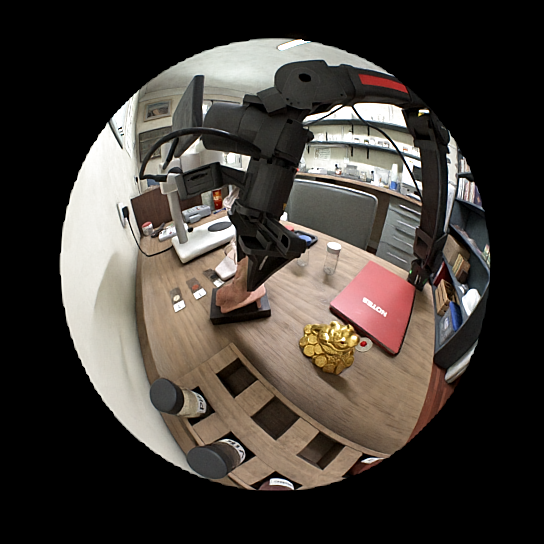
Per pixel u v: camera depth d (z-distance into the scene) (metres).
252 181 0.139
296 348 0.194
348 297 0.252
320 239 0.466
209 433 0.072
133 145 0.640
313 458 0.064
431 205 0.159
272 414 0.115
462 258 0.565
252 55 0.477
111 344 0.090
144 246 0.490
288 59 0.573
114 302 0.148
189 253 0.359
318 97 0.083
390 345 0.162
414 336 0.170
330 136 1.619
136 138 0.819
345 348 0.144
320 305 0.257
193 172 0.106
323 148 1.803
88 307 0.069
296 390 0.144
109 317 0.114
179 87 0.713
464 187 0.427
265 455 0.060
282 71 0.064
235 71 0.758
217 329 0.219
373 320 0.205
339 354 0.151
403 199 0.974
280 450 0.064
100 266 0.130
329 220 0.586
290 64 0.057
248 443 0.070
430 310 0.203
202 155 0.325
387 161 1.254
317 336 0.186
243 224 0.215
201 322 0.227
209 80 0.821
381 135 1.111
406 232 1.076
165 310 0.239
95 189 0.115
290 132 0.111
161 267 0.359
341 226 0.550
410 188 0.960
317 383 0.149
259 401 0.108
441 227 0.162
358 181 1.218
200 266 0.359
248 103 0.095
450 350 0.399
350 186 1.828
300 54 0.455
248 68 0.735
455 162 0.454
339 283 0.301
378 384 0.129
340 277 0.316
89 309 0.070
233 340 0.205
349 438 0.079
